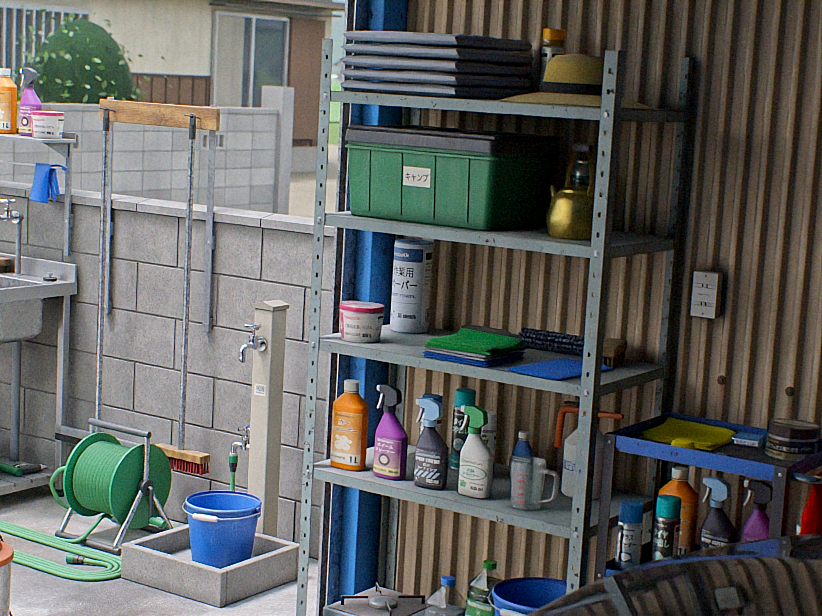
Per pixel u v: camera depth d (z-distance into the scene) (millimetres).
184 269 5697
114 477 5501
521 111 3986
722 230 4207
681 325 4280
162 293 5890
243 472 5746
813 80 4030
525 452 4449
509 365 4177
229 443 5771
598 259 3898
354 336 4389
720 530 4133
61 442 6172
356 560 4831
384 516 4870
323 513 4806
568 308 4491
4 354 6412
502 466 4613
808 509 3800
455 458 4540
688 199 4253
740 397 4204
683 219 4267
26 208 6259
